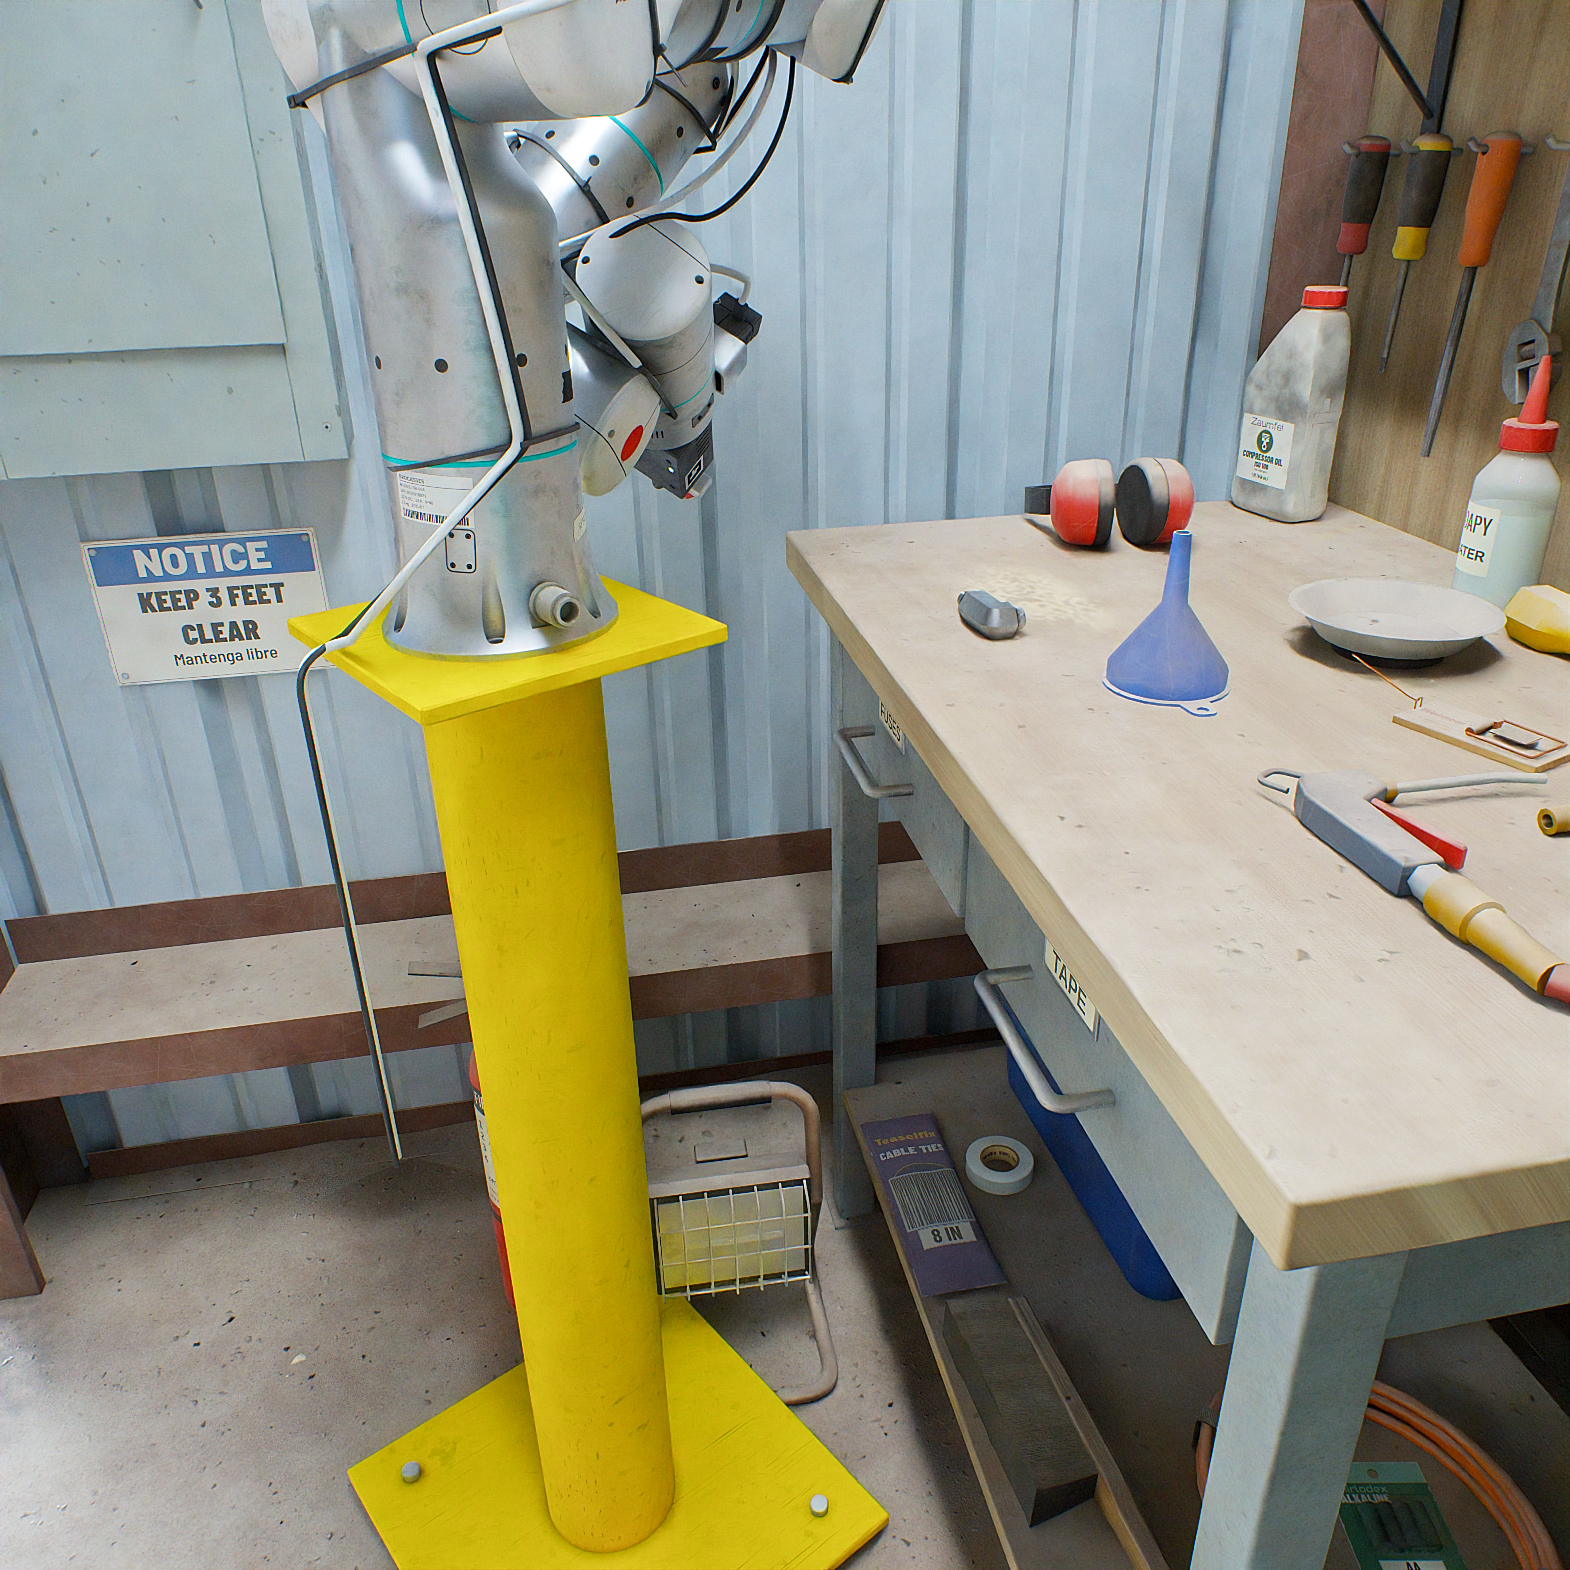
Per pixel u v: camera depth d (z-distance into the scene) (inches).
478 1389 56.50
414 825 63.55
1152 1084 22.28
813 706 65.16
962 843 38.05
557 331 30.53
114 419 49.47
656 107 37.40
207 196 46.50
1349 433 52.68
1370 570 45.11
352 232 28.83
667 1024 71.71
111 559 55.31
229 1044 57.88
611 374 35.89
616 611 34.29
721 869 67.87
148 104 44.95
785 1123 71.21
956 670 37.07
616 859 37.72
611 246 35.81
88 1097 68.02
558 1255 41.35
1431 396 47.61
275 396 50.23
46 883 61.14
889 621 41.16
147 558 55.58
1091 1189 52.14
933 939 62.96
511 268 28.83
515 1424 53.24
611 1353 43.74
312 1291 61.67
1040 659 37.74
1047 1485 40.74
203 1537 50.56
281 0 26.95
